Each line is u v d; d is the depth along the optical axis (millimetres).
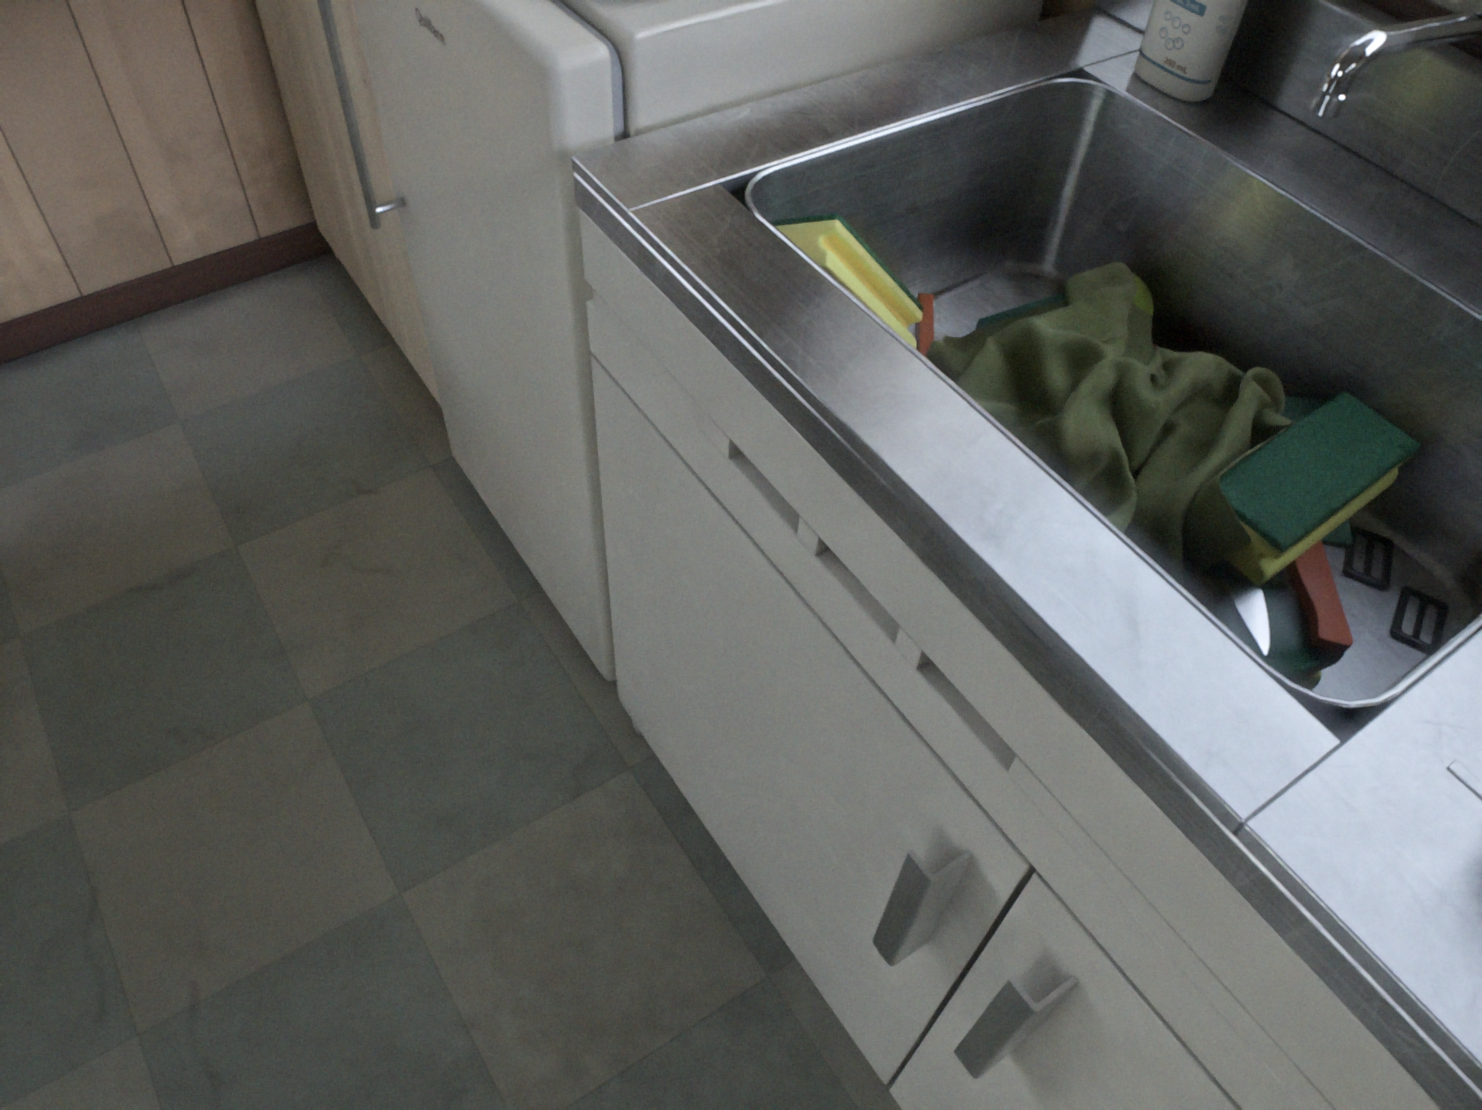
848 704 731
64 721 1335
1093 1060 640
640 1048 1121
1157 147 823
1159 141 819
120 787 1281
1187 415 742
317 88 1455
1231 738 464
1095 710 494
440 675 1403
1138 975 558
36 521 1540
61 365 1755
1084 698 497
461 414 1422
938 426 581
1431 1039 394
